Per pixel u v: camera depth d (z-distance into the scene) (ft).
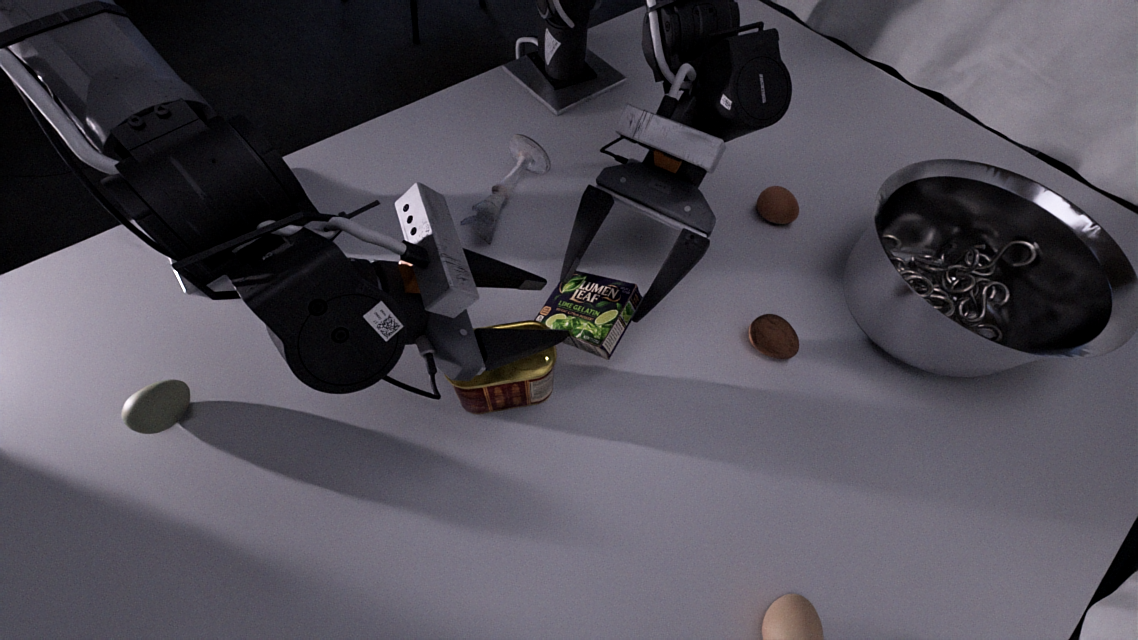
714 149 1.231
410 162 2.160
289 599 1.296
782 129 2.370
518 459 1.507
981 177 1.687
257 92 6.096
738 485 1.491
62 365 1.611
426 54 6.640
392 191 2.067
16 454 1.461
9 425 1.504
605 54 2.642
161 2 7.061
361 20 7.009
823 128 2.386
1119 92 2.047
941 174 1.693
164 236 0.730
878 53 2.669
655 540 1.403
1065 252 1.610
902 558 1.402
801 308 1.835
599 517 1.429
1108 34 1.963
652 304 1.427
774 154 2.275
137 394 1.425
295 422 1.541
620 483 1.481
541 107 2.390
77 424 1.513
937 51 2.444
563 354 1.699
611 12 7.366
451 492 1.450
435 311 0.929
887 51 2.641
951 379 1.704
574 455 1.520
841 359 1.729
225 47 6.556
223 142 0.761
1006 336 1.738
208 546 1.353
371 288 0.778
